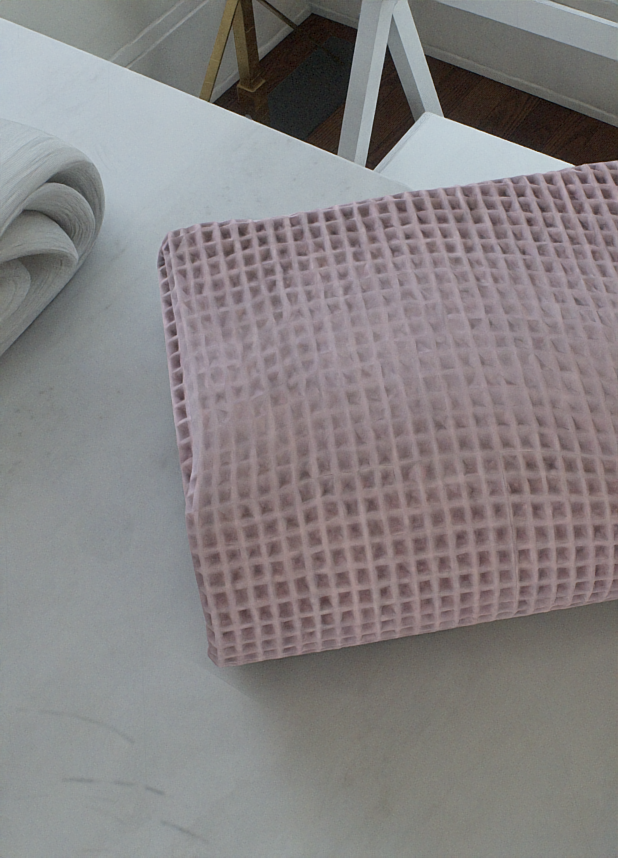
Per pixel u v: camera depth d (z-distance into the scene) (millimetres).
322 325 688
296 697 725
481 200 736
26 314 873
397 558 643
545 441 647
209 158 998
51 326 904
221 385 661
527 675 723
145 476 822
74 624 761
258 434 648
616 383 656
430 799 684
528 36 2062
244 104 2027
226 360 671
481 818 676
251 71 1969
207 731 715
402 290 696
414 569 646
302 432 652
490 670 727
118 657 746
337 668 734
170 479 819
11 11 1708
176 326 719
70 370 879
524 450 644
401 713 715
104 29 1885
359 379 661
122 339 892
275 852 672
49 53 1093
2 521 808
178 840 679
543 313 679
